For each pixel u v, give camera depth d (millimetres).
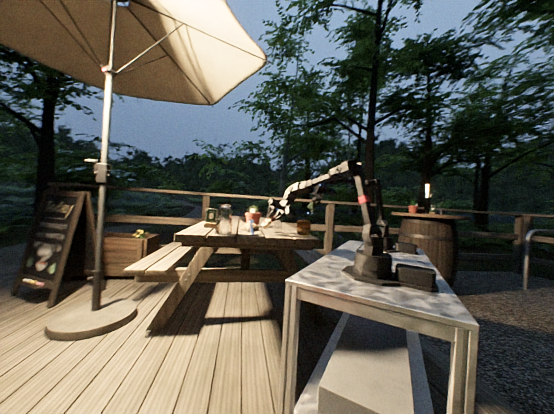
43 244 1892
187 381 1093
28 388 1002
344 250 1273
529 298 2559
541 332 1791
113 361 1196
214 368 1203
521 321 1964
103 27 1801
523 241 3674
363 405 736
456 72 8128
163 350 1306
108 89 1567
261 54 1718
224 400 1001
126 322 1549
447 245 2392
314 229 3137
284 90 10673
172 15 1625
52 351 1243
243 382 1108
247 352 1333
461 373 495
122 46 1966
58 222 1894
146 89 2395
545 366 1373
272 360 1277
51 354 1220
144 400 980
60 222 1886
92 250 2023
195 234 1041
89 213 1934
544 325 1915
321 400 802
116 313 1557
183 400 988
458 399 496
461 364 496
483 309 2173
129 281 2336
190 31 1723
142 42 1926
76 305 1637
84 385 1035
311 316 1684
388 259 754
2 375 1069
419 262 1077
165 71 2197
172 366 1185
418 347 1259
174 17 1641
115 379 1079
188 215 9902
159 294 2064
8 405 917
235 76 2027
